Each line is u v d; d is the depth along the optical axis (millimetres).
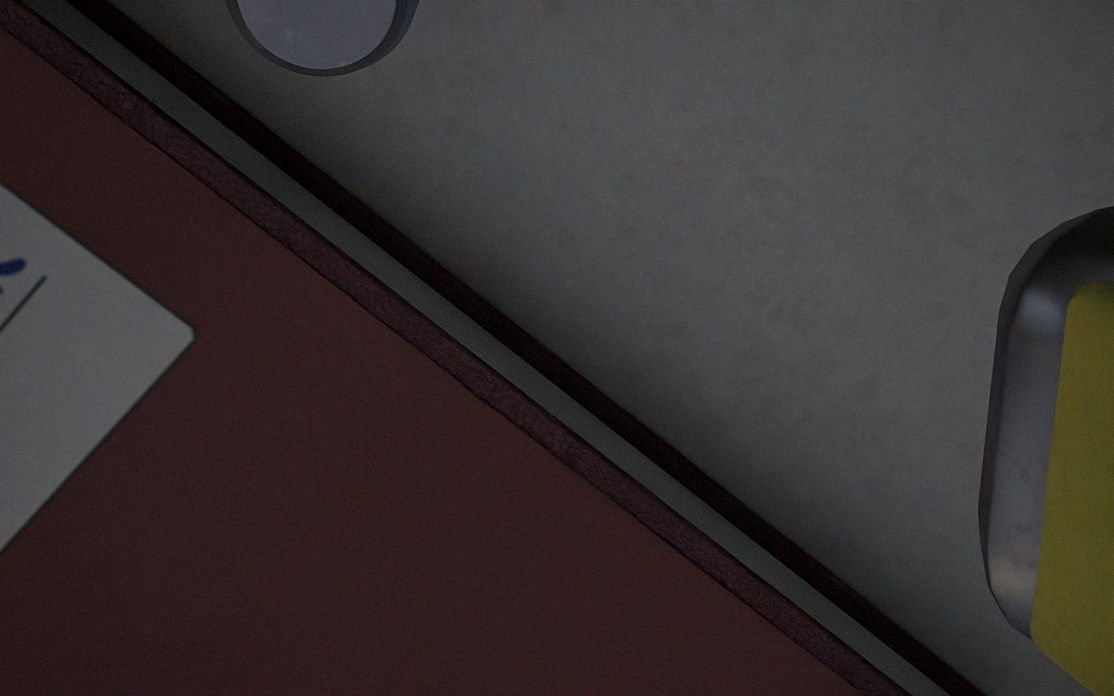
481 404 307
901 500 329
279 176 308
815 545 334
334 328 303
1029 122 300
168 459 315
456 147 308
